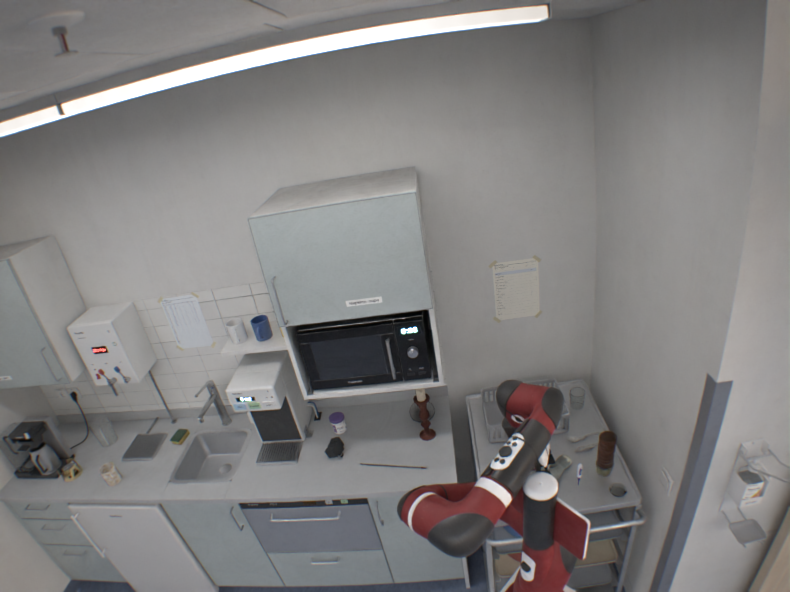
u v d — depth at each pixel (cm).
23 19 39.6
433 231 202.4
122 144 185.8
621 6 130.2
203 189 194.9
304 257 161.0
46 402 249.6
